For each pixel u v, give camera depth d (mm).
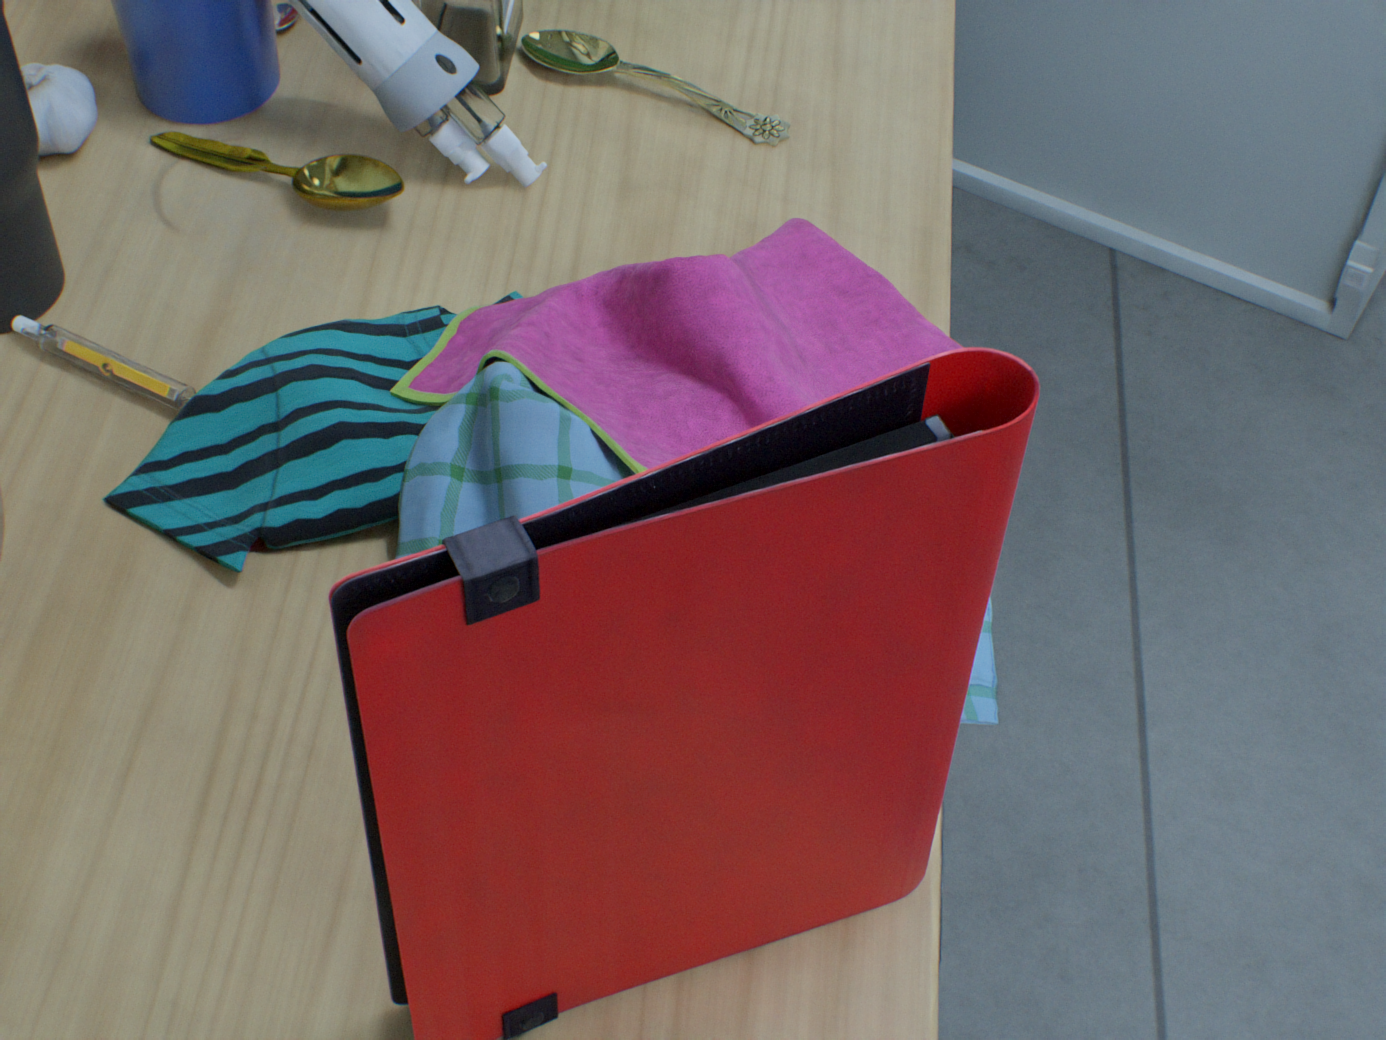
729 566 541
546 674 546
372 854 610
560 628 533
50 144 983
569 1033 698
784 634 576
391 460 839
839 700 614
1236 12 2053
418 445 833
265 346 897
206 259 955
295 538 831
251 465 855
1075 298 2268
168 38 977
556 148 1015
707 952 709
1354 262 2153
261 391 873
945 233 980
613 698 568
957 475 548
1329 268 2203
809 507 534
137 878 734
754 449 542
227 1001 703
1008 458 554
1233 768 1853
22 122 855
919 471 541
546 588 518
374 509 831
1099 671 1923
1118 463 2102
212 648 804
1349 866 1787
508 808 588
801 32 1085
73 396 893
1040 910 1751
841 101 1046
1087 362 2201
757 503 525
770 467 553
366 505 831
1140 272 2299
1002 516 576
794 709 608
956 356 561
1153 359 2206
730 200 992
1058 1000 1694
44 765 765
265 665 799
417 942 620
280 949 717
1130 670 1925
